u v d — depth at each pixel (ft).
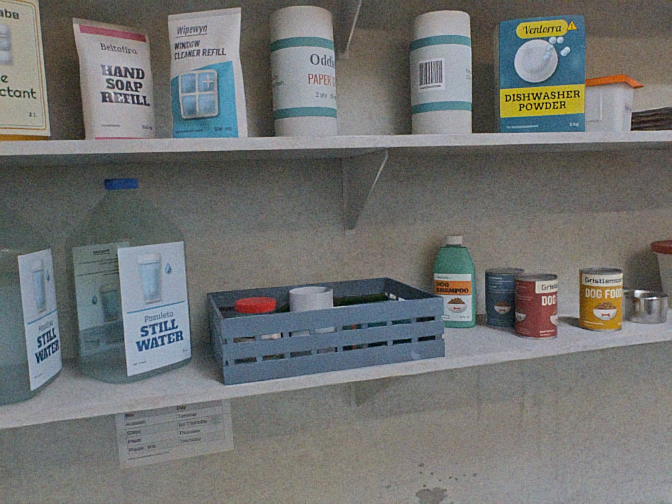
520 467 4.349
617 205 4.367
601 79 3.645
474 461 4.236
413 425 4.076
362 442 3.982
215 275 3.610
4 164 3.052
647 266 4.493
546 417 4.370
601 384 4.479
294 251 3.731
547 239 4.230
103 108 2.944
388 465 4.052
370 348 3.009
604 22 4.191
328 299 3.121
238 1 3.496
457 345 3.348
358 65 3.732
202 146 2.662
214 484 3.730
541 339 3.386
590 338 3.382
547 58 3.400
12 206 3.270
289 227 3.708
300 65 3.180
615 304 3.497
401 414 4.043
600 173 4.300
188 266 3.561
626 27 4.245
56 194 3.325
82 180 3.355
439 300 3.096
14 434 3.382
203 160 3.429
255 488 3.807
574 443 4.462
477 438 4.225
